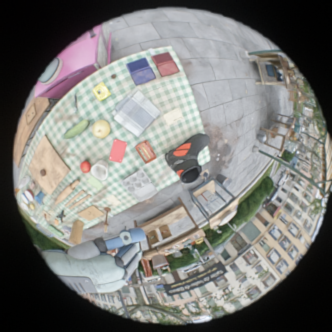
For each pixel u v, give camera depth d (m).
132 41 0.501
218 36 0.617
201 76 1.004
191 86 1.045
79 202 0.481
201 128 0.583
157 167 0.599
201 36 0.617
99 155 0.437
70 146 0.345
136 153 0.512
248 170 2.663
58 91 0.280
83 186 0.462
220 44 0.728
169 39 0.600
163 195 1.733
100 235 1.685
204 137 0.542
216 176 2.059
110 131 0.411
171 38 0.595
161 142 0.536
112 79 0.296
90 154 0.413
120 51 0.541
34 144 0.203
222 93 1.221
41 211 0.330
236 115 1.514
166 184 0.686
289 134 1.510
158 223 1.699
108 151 0.449
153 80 0.367
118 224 1.697
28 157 0.188
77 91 0.247
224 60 0.920
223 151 1.789
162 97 0.424
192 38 0.633
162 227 1.761
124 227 1.801
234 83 1.184
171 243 1.182
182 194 1.905
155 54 0.292
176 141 0.565
